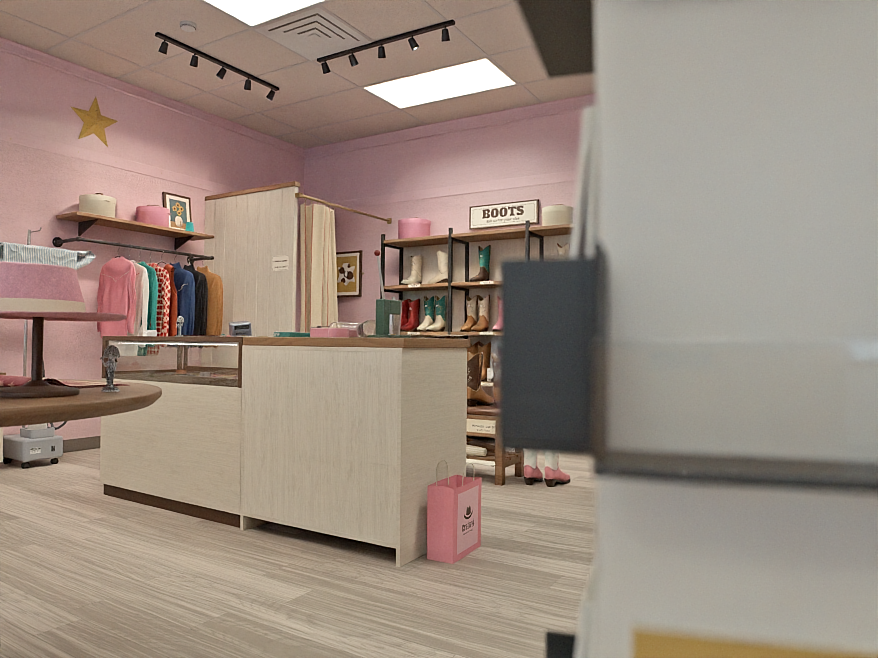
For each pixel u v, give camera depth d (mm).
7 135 4458
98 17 4177
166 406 3247
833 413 236
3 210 4446
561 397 271
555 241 5636
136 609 2029
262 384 2902
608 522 261
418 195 6387
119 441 3447
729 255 250
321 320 5530
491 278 5942
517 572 2440
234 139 6307
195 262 5906
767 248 246
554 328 273
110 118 5153
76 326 4916
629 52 265
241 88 5446
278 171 6836
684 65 258
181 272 5294
